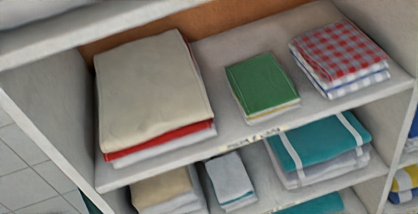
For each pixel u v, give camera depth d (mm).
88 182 683
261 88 741
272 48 876
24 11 459
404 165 955
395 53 744
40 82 622
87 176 689
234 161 981
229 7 929
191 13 915
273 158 991
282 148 919
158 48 856
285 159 892
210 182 980
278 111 712
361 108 993
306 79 775
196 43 967
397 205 1207
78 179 665
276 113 712
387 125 880
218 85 828
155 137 689
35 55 470
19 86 543
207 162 1007
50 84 662
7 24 470
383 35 766
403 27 689
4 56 460
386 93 713
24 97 547
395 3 689
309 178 926
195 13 917
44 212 1375
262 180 1011
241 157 1083
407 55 706
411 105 761
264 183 1003
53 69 702
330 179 965
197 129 691
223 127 735
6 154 1118
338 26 777
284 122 706
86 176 684
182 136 696
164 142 695
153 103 713
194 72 757
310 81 768
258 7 951
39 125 564
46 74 660
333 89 703
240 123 731
